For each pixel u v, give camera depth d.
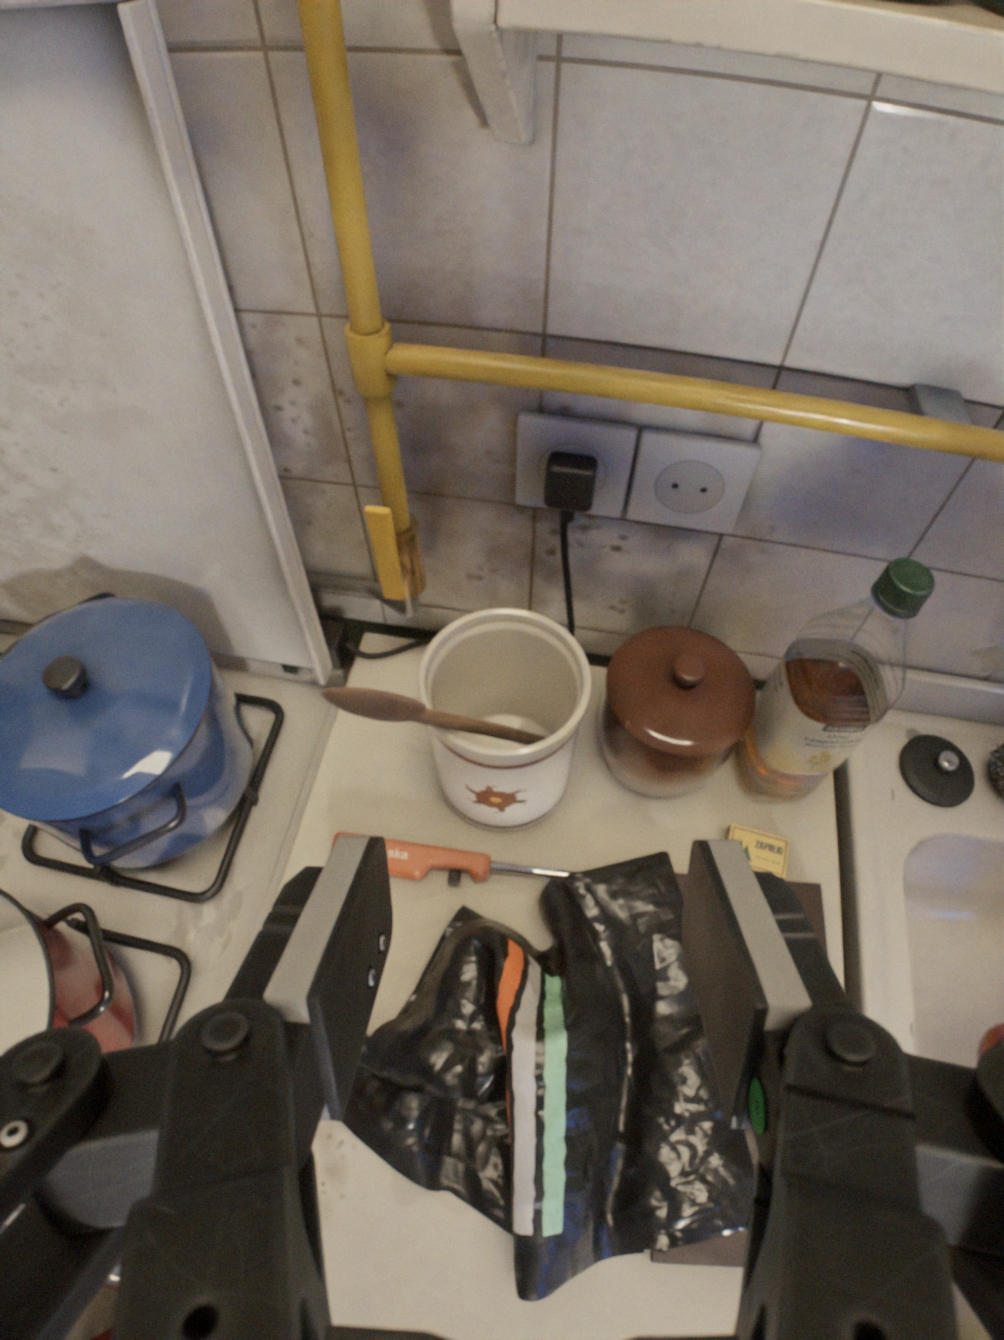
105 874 0.581
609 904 0.546
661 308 0.394
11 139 0.318
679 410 0.451
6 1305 0.058
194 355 0.415
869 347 0.388
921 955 0.710
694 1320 0.413
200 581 0.597
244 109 0.330
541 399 0.462
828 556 0.537
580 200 0.349
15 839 0.625
